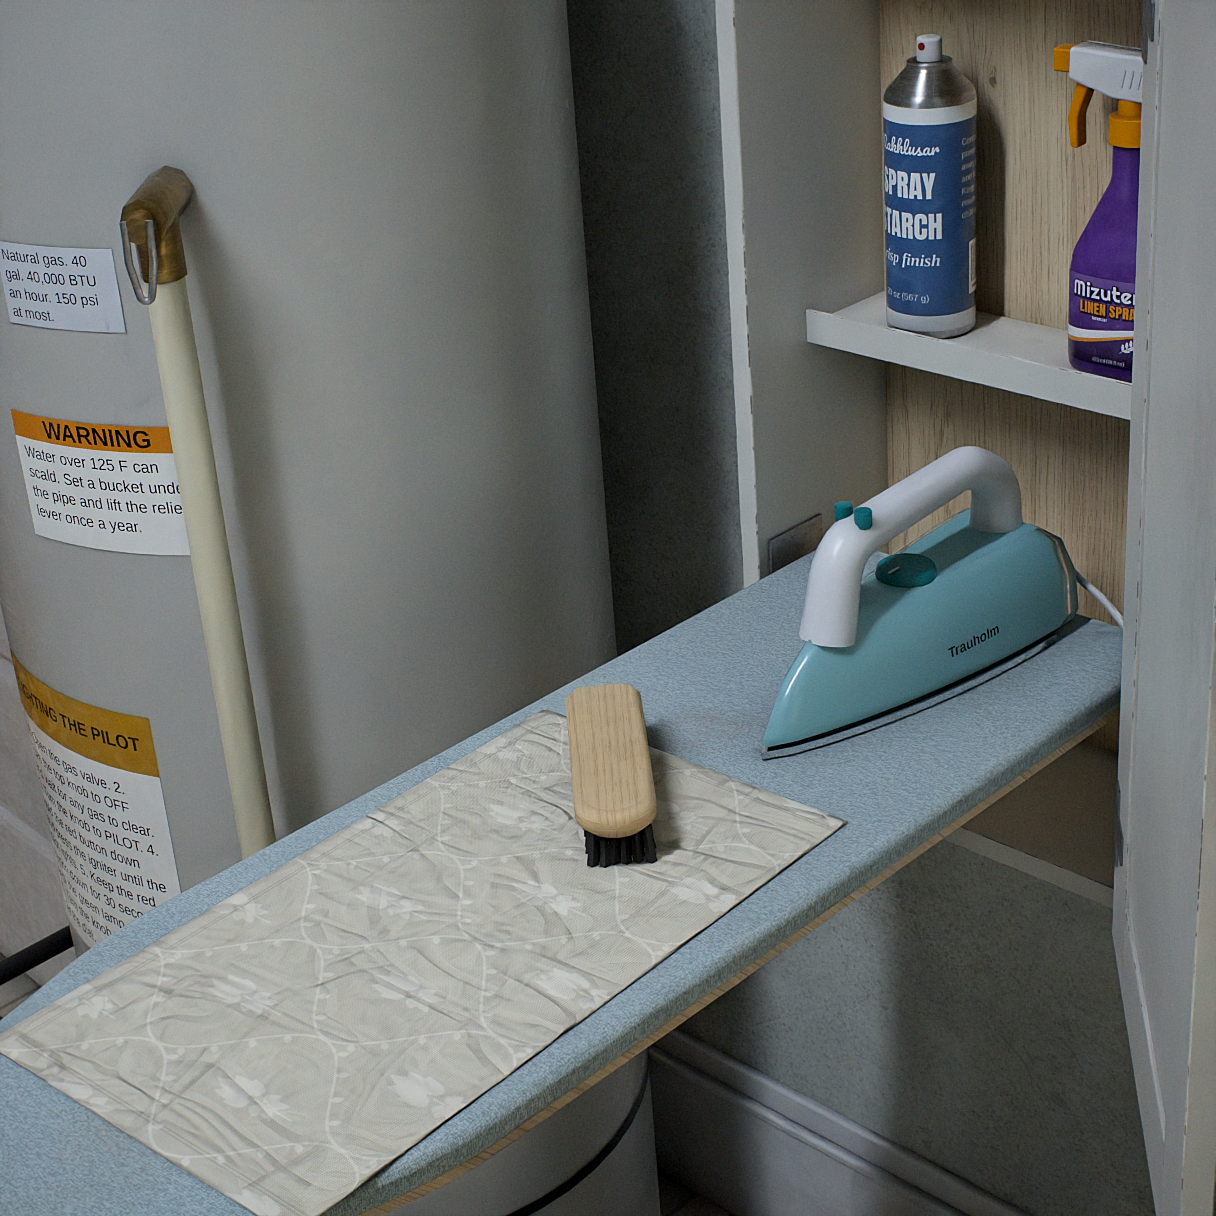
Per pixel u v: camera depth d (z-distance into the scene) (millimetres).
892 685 1484
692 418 1974
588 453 1779
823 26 1615
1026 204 1627
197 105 1463
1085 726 1500
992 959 1958
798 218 1653
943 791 1408
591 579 1811
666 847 1369
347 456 1588
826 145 1654
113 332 1542
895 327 1653
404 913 1324
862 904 2053
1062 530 1715
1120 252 1502
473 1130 1150
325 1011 1242
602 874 1347
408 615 1657
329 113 1485
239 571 1613
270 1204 1102
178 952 1306
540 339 1669
